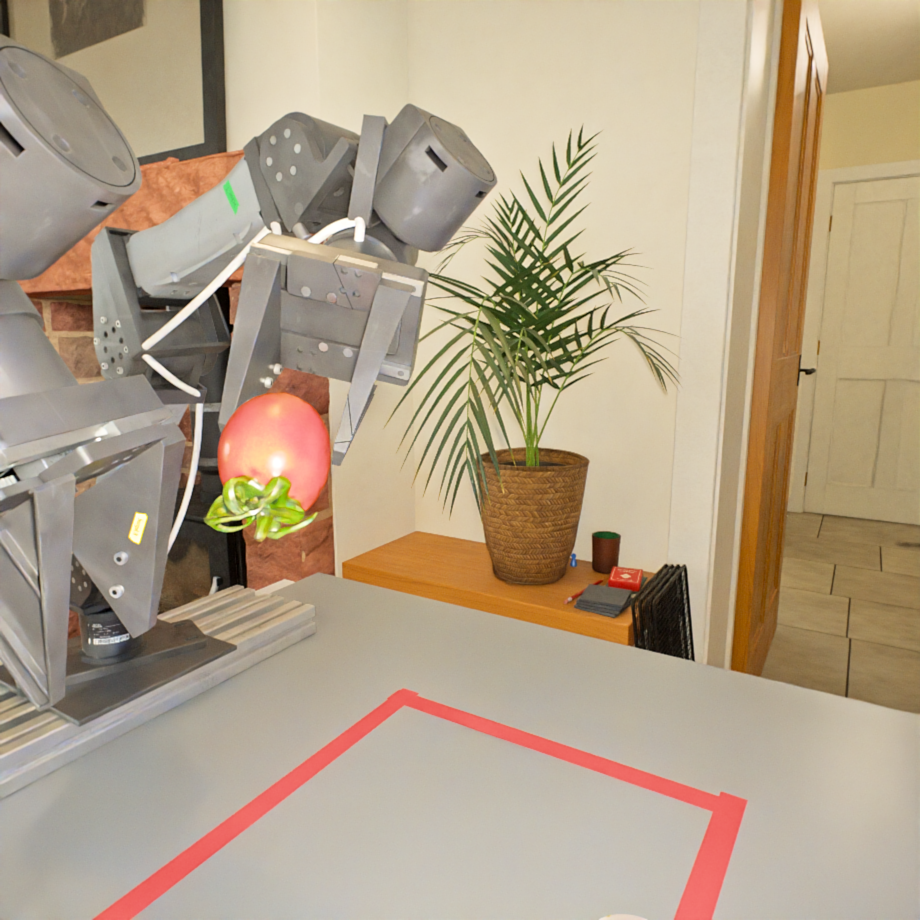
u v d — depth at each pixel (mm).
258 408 326
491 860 524
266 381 388
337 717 721
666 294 1446
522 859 525
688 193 1376
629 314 1376
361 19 1517
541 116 1524
